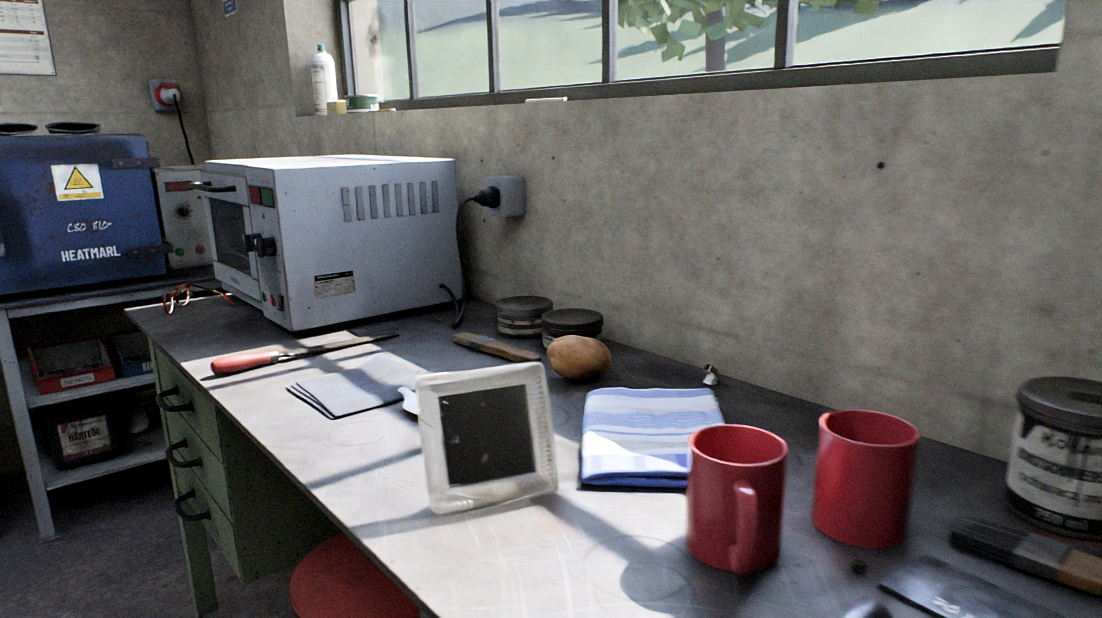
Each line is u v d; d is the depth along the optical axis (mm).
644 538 644
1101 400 631
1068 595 556
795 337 965
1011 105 723
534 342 1232
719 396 973
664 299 1139
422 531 662
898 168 820
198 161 2956
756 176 968
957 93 759
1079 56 673
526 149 1344
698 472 591
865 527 617
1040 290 732
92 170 2202
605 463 753
